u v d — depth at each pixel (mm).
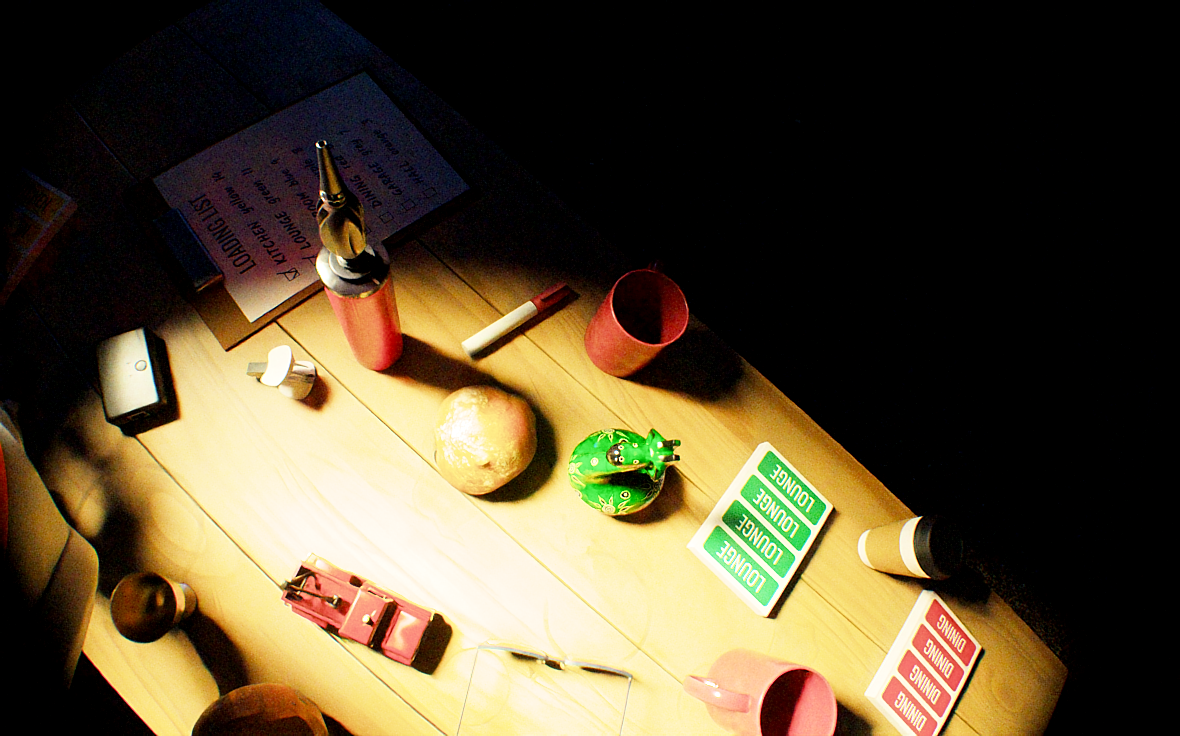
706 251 1631
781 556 535
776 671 419
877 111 2111
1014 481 1664
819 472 597
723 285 1599
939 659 542
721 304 1575
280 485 456
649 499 495
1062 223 2278
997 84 1849
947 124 2099
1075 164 2553
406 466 489
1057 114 2704
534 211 613
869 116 2086
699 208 1677
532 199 618
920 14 2569
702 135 1791
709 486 558
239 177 531
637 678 479
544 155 1595
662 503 539
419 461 493
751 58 2008
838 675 525
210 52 576
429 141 604
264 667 407
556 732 447
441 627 453
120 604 345
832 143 1953
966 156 2200
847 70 2163
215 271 484
